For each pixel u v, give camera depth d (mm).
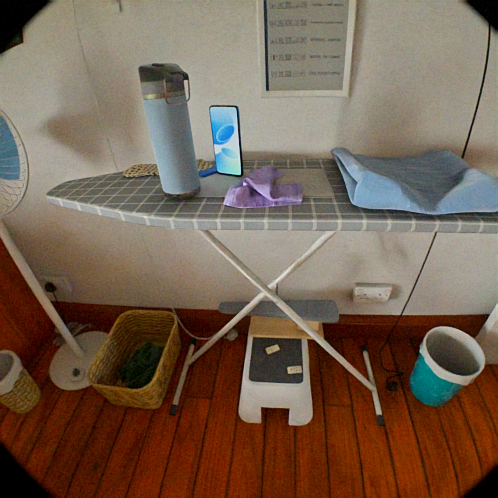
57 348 1310
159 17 673
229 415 1049
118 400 1094
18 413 1013
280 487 839
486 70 615
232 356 1268
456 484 771
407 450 901
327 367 1203
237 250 1099
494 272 1062
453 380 876
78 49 722
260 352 1030
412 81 716
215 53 721
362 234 1013
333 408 1053
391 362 1202
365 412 1031
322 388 1126
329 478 855
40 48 715
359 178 534
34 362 1237
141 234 1091
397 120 781
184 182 557
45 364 1231
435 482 795
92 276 1251
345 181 591
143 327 1303
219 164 689
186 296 1273
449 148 809
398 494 787
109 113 830
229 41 701
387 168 658
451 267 1065
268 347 1037
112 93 795
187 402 1094
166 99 455
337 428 989
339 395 1096
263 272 1154
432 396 982
